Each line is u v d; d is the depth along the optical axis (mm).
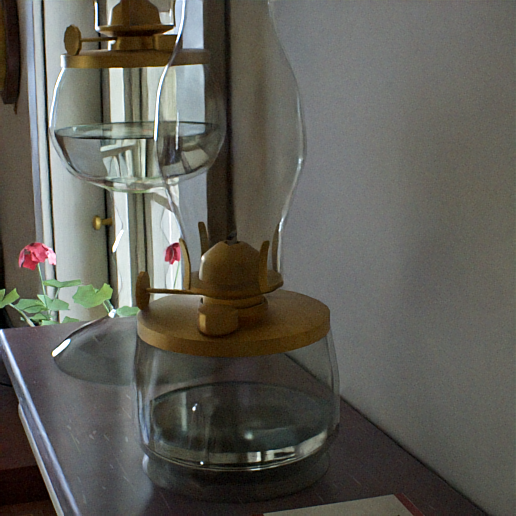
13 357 706
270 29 693
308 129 647
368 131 568
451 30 475
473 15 456
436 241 508
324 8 607
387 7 533
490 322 467
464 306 488
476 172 467
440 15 483
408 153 527
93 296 1517
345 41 585
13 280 2366
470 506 482
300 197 670
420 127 513
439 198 502
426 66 501
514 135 435
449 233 495
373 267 578
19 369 681
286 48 670
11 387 2193
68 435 572
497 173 451
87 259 1712
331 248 631
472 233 475
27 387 648
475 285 477
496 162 451
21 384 656
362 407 609
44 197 1672
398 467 527
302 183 665
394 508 401
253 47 727
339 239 619
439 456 524
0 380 2236
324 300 649
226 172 794
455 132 481
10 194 2269
